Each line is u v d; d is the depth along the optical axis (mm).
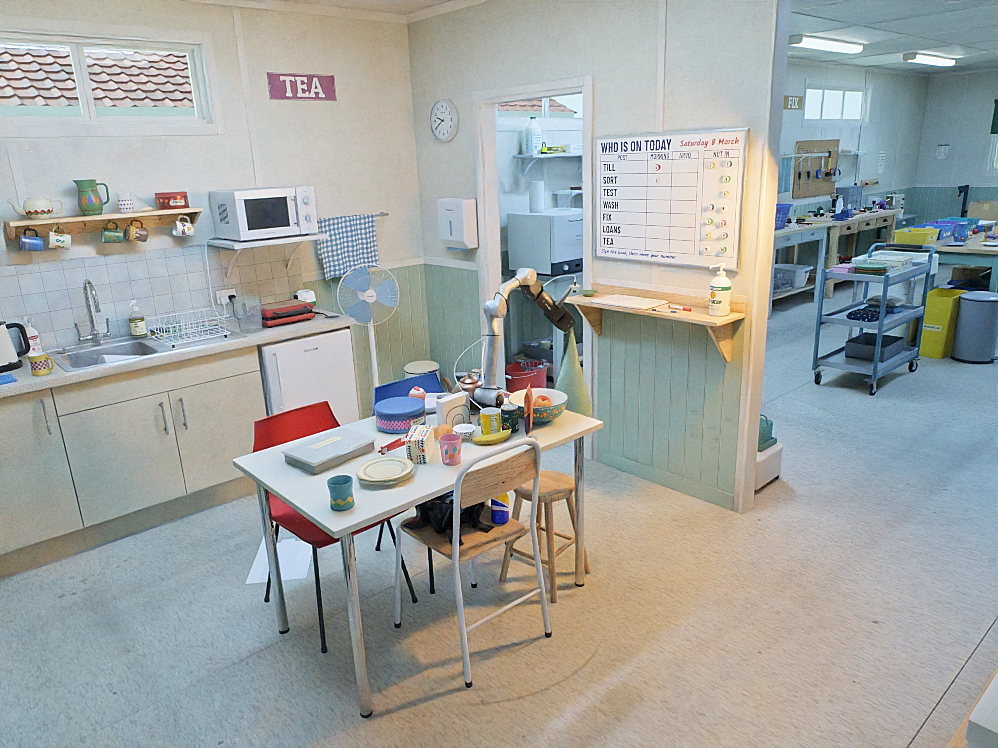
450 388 2998
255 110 4080
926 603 2803
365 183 4641
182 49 3837
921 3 4927
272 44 4070
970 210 7489
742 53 3011
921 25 5887
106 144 3619
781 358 6095
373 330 4613
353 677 2535
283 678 2545
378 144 4647
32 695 2515
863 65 8811
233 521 3692
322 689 2484
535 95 3925
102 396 3313
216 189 4023
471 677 2510
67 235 3491
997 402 4879
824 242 7965
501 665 2563
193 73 3897
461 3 4175
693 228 3362
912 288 5838
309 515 2162
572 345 3048
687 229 3388
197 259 4020
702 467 3652
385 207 4776
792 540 3290
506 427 2707
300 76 4205
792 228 7525
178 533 3594
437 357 5212
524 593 2979
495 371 2793
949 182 10540
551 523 2869
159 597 3061
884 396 5086
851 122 9059
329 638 2749
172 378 3508
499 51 4058
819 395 5163
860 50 6817
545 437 2668
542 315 5987
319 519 2125
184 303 4020
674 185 3386
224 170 4031
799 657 2539
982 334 5638
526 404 2623
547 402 2829
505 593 2984
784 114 7943
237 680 2545
